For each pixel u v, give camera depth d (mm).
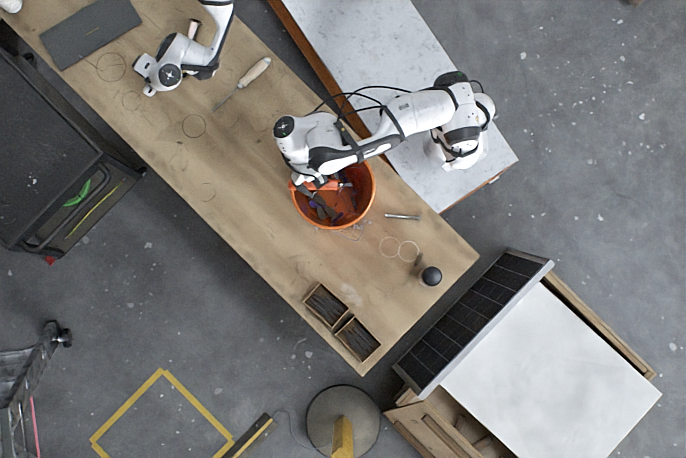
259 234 3582
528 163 4359
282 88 3616
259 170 3596
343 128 2949
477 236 4338
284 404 4292
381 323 3561
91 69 3620
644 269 4329
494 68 4386
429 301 3566
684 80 4382
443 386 3979
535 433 3967
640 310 4317
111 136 4367
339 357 4305
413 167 3716
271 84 3617
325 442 4240
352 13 3753
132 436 4283
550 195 4350
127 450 4279
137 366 4302
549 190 4351
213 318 4315
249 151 3601
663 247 4335
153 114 3610
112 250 4334
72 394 4294
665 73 4384
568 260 4331
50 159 3579
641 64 4387
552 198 4349
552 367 3984
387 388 4296
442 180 3713
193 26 3613
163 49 3265
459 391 3978
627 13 4402
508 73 4385
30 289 4324
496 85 4381
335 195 3585
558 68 4386
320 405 4253
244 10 4403
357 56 3743
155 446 4280
